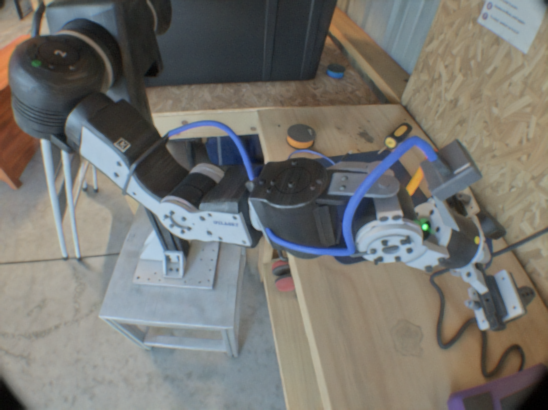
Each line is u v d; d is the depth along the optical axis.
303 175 0.266
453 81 0.654
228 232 0.300
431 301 0.457
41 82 0.263
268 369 1.140
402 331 0.423
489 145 0.576
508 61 0.502
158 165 0.340
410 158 0.692
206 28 0.813
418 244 0.235
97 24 0.352
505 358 0.394
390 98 0.941
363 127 0.762
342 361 0.391
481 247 0.257
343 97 0.971
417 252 0.244
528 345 0.406
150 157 0.330
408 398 0.360
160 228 0.771
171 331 1.209
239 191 0.283
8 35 3.286
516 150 0.513
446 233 0.247
